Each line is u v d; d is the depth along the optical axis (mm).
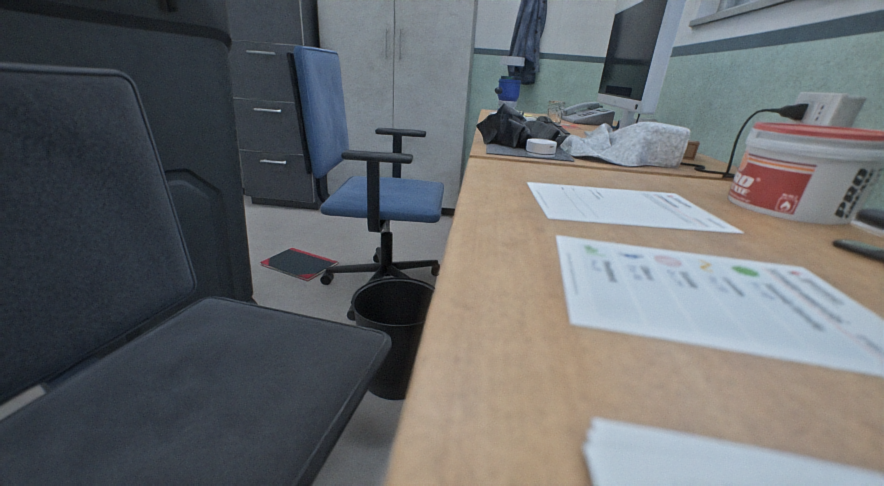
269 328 739
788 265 497
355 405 628
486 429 237
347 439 1073
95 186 630
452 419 242
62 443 513
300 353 683
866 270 499
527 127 1114
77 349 625
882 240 608
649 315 365
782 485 214
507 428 239
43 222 572
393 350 1107
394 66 2371
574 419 248
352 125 2537
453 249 472
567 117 1975
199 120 1091
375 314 1306
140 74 965
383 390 1190
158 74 992
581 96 2747
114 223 658
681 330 346
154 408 570
